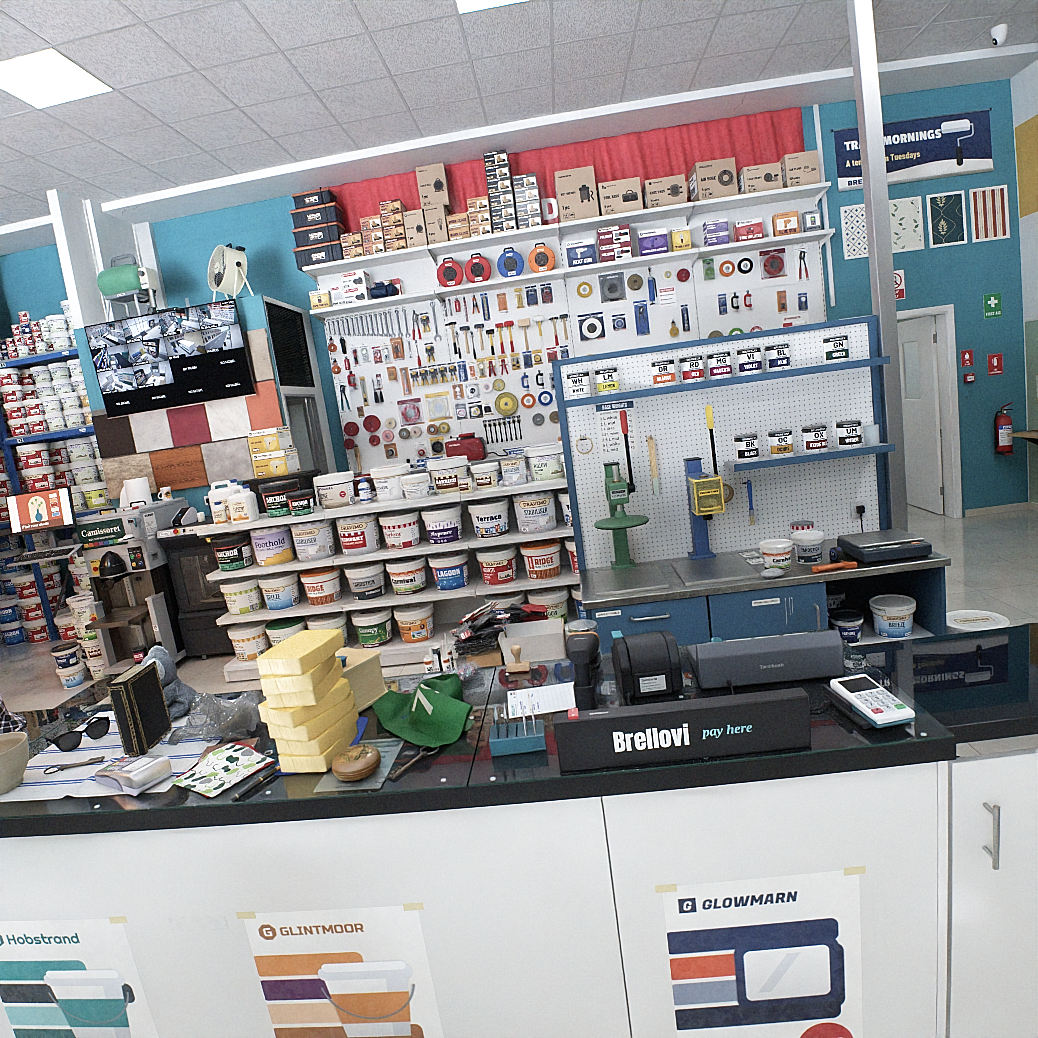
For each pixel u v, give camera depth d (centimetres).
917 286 635.3
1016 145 604.2
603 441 336.0
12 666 620.2
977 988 135.1
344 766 135.3
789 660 150.8
